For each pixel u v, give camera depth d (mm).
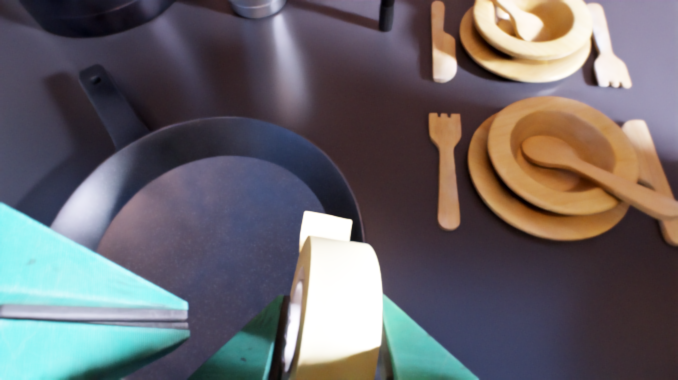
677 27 410
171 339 76
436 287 291
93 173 313
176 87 400
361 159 348
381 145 354
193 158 346
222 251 306
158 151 336
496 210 306
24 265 63
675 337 268
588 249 300
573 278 290
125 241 313
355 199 291
